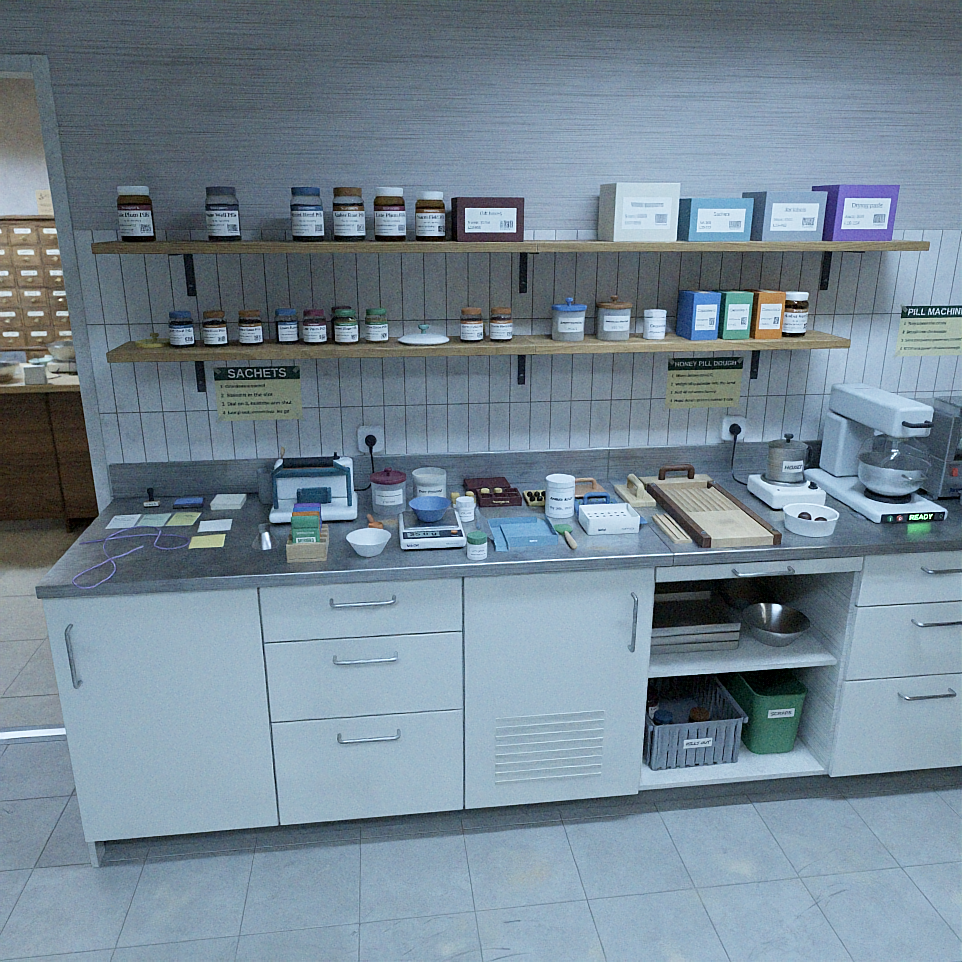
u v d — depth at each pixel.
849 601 2.331
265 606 2.080
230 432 2.575
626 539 2.257
